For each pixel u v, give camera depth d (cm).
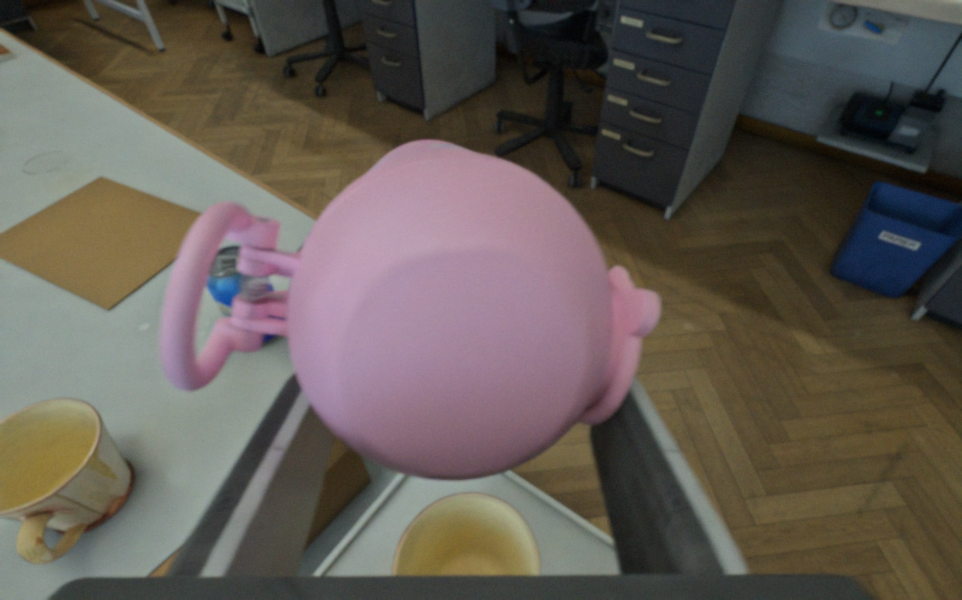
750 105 259.8
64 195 88.2
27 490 49.1
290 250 77.8
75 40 362.5
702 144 204.3
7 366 63.6
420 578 5.9
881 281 183.1
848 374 163.2
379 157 253.5
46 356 64.6
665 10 168.0
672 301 185.5
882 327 176.1
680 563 7.5
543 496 50.9
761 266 197.4
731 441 148.0
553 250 8.6
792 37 219.1
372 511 50.1
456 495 42.2
